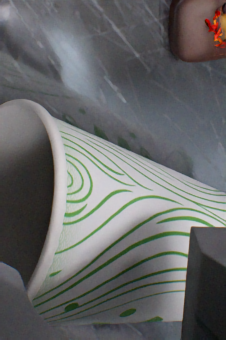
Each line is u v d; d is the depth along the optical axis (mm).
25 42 273
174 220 258
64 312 238
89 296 238
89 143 247
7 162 284
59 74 283
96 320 255
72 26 278
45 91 283
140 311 261
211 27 284
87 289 235
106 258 235
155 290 256
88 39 283
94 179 235
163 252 253
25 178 291
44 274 217
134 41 291
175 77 305
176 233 258
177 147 318
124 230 239
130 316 262
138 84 299
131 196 245
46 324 161
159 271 253
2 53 271
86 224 228
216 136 324
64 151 228
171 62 301
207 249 204
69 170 228
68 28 278
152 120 308
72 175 228
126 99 299
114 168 246
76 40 281
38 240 296
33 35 273
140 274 247
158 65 299
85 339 337
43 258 216
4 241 287
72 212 224
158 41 295
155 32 293
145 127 308
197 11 283
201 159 326
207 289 202
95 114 296
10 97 279
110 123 300
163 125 311
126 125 304
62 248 222
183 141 318
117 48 289
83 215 227
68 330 331
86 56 285
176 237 258
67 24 277
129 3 284
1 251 285
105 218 234
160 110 308
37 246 295
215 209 281
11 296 174
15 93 279
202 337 208
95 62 287
